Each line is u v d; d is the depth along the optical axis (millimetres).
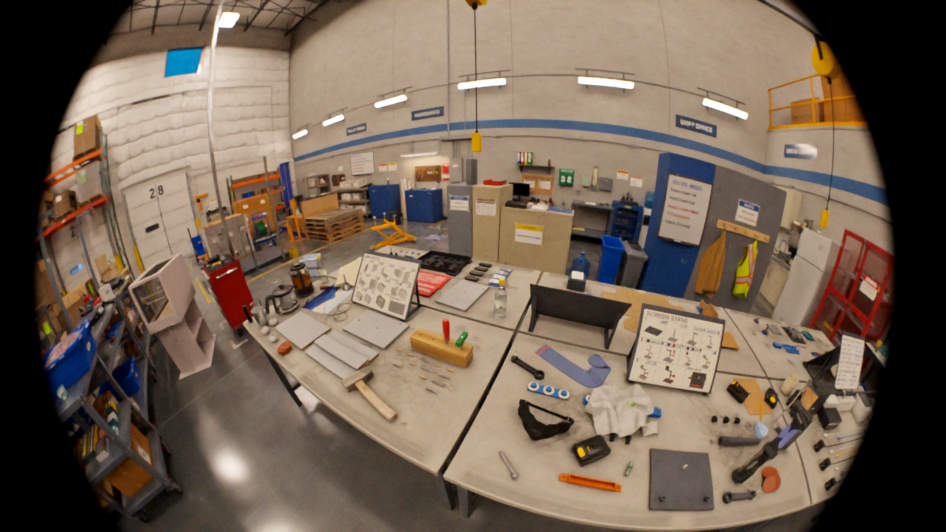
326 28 5619
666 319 802
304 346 1020
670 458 481
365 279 1405
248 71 5493
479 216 3224
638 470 491
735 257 1832
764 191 1356
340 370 908
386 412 735
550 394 813
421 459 611
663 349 784
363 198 7660
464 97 5265
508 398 823
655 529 307
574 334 1130
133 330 1094
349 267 1899
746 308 1895
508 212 3027
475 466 592
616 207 4494
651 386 778
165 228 4582
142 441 477
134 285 938
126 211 2902
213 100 4766
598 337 1095
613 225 4672
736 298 1954
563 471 549
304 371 898
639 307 1298
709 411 586
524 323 1232
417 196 6474
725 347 863
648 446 555
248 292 2277
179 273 1567
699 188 1827
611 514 394
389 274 1342
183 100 3616
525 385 873
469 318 1296
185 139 4386
